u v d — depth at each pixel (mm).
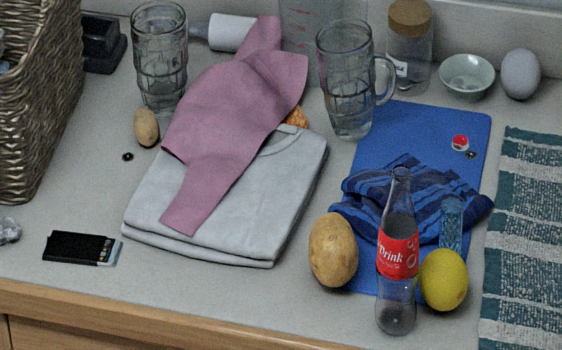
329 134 2109
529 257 1883
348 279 1820
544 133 2086
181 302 1838
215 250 1891
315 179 2010
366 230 1890
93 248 1912
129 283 1868
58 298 1851
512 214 1950
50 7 1999
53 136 2090
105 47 2231
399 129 2106
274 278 1869
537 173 2017
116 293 1854
